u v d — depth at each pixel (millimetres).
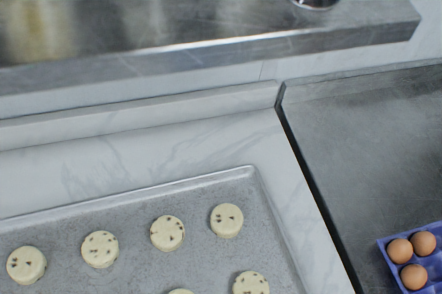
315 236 829
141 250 781
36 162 859
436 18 935
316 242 823
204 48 402
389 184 910
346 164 927
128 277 753
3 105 804
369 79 1014
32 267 717
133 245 784
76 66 379
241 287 733
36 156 866
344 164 926
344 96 1033
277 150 930
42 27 389
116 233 794
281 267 788
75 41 383
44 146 881
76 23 396
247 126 958
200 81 896
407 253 772
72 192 831
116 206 822
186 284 755
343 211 865
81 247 748
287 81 960
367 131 982
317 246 819
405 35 466
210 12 421
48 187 832
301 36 424
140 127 921
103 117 864
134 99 887
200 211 833
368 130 983
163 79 862
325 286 778
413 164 944
